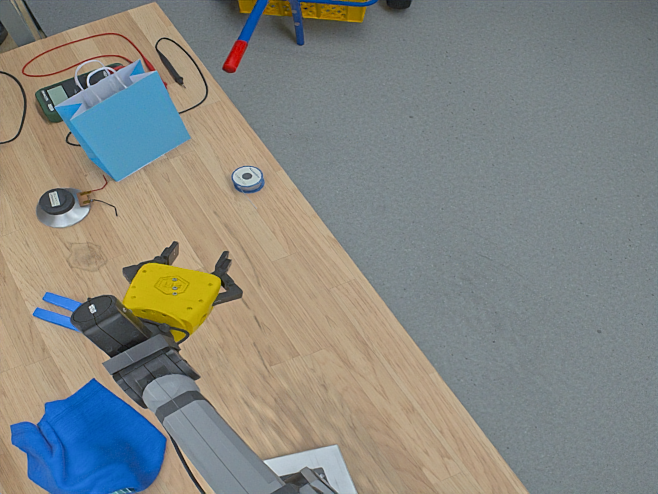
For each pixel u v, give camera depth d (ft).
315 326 3.367
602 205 6.928
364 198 6.981
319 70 7.760
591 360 6.174
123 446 3.039
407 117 7.443
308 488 1.700
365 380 3.239
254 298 3.436
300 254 3.545
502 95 7.584
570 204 6.935
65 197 3.563
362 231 6.811
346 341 3.330
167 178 3.762
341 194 7.004
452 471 3.029
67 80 3.972
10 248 3.572
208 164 3.801
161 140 3.724
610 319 6.357
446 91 7.609
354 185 7.052
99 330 2.338
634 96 7.592
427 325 6.358
